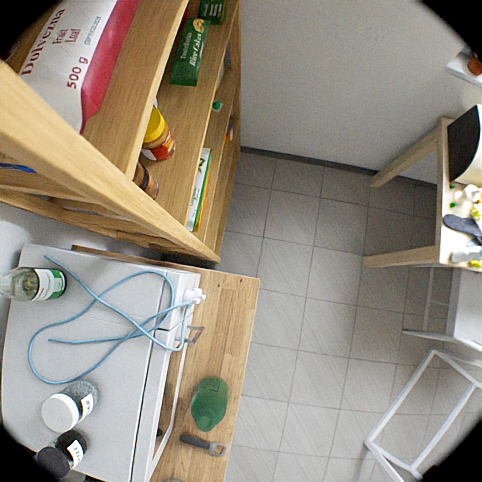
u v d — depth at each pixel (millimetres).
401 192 1734
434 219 1708
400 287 1647
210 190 908
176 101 618
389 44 778
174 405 674
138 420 467
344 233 1696
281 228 1701
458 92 882
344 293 1643
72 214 599
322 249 1682
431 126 1131
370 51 828
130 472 450
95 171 217
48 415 374
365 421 1531
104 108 290
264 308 1632
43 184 297
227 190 1612
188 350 740
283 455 1506
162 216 415
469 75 783
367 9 675
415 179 1674
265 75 1056
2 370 474
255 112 1328
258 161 1764
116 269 503
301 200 1727
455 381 1556
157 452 535
